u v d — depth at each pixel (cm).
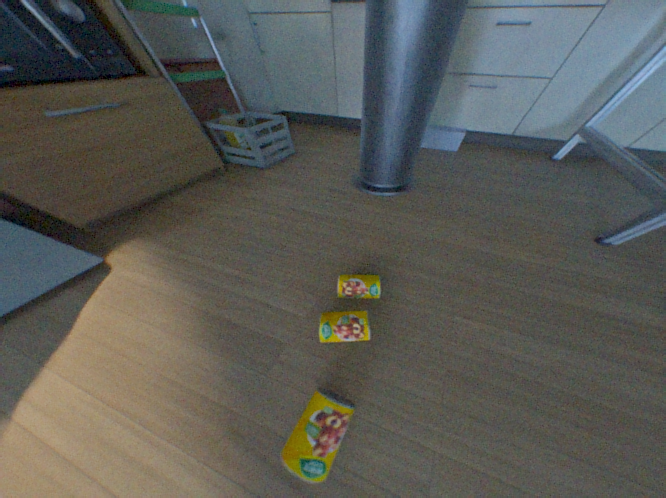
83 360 39.8
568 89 98.3
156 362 39.8
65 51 48.6
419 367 40.0
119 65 56.6
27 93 46.3
